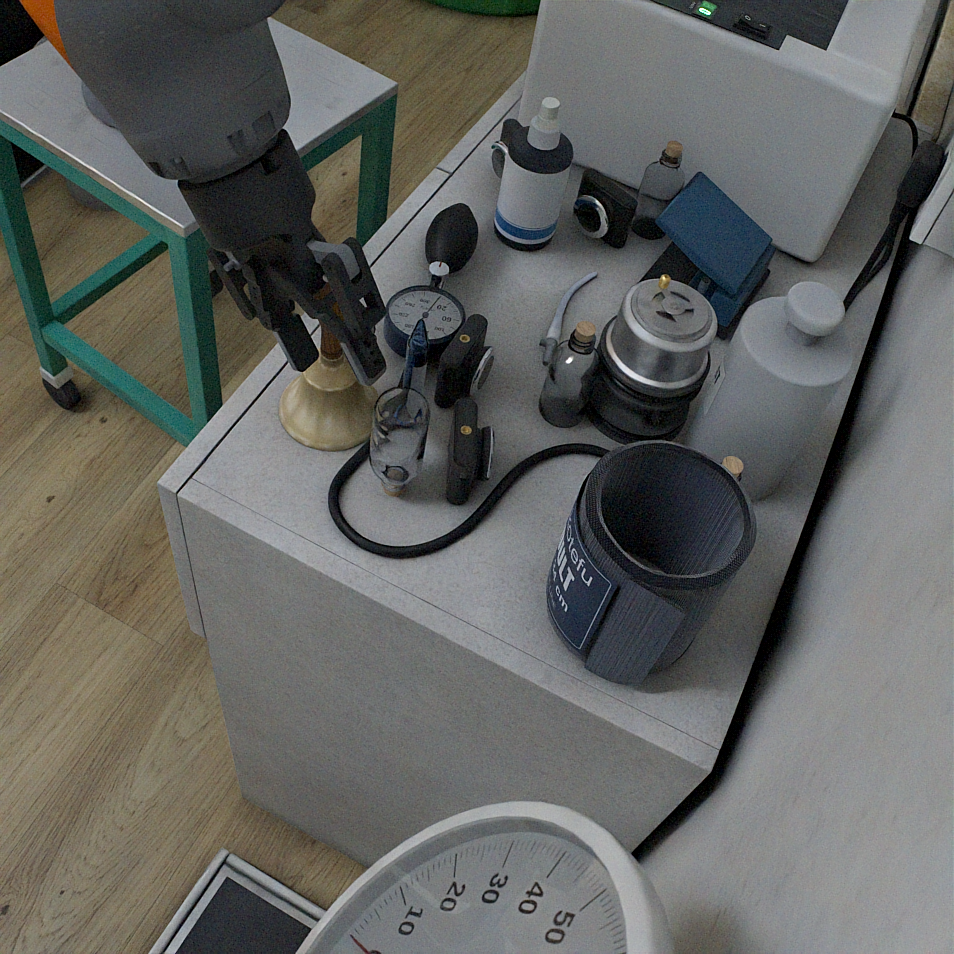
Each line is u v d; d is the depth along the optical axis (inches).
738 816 24.15
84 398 66.76
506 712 30.23
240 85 21.61
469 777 35.58
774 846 19.71
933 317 29.86
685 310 30.55
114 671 56.42
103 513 62.07
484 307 35.85
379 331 34.55
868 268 33.81
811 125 34.89
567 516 31.31
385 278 36.01
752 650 29.51
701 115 36.53
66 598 58.49
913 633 17.72
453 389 32.28
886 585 21.19
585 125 39.01
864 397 36.38
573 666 28.47
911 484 23.18
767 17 38.73
